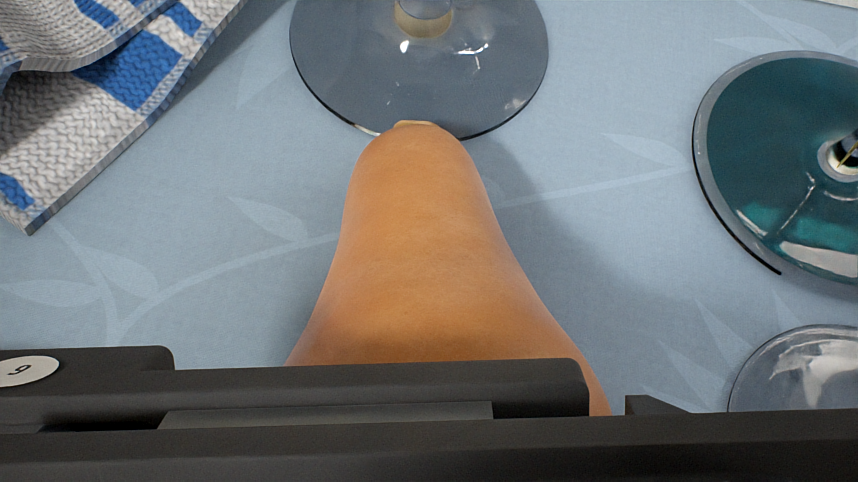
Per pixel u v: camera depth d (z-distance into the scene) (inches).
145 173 9.29
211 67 9.99
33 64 8.60
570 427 3.96
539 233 9.39
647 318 9.04
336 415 4.38
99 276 8.71
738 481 3.77
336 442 3.91
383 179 7.98
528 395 4.46
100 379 4.66
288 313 8.71
